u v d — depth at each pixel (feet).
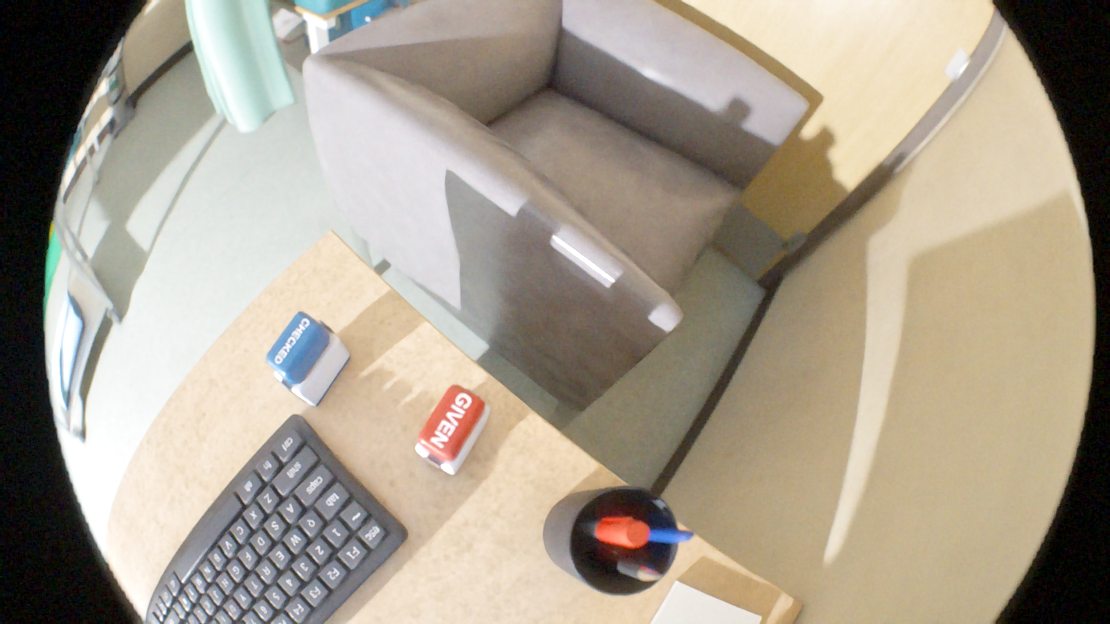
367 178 2.042
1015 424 0.660
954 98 1.907
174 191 3.592
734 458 2.535
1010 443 0.646
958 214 1.561
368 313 1.178
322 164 2.346
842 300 2.568
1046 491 0.352
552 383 2.482
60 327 1.735
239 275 3.457
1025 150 0.940
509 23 2.333
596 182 2.604
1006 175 1.135
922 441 1.095
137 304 2.963
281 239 3.717
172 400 0.899
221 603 0.655
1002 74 1.172
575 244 1.498
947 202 1.733
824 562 1.152
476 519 1.016
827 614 0.930
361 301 1.187
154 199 3.469
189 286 3.253
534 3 2.447
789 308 3.558
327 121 1.892
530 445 1.128
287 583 0.752
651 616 0.983
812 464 1.701
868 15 2.000
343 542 0.854
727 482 2.373
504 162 1.604
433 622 0.870
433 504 1.008
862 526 1.111
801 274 3.851
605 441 3.629
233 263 3.485
